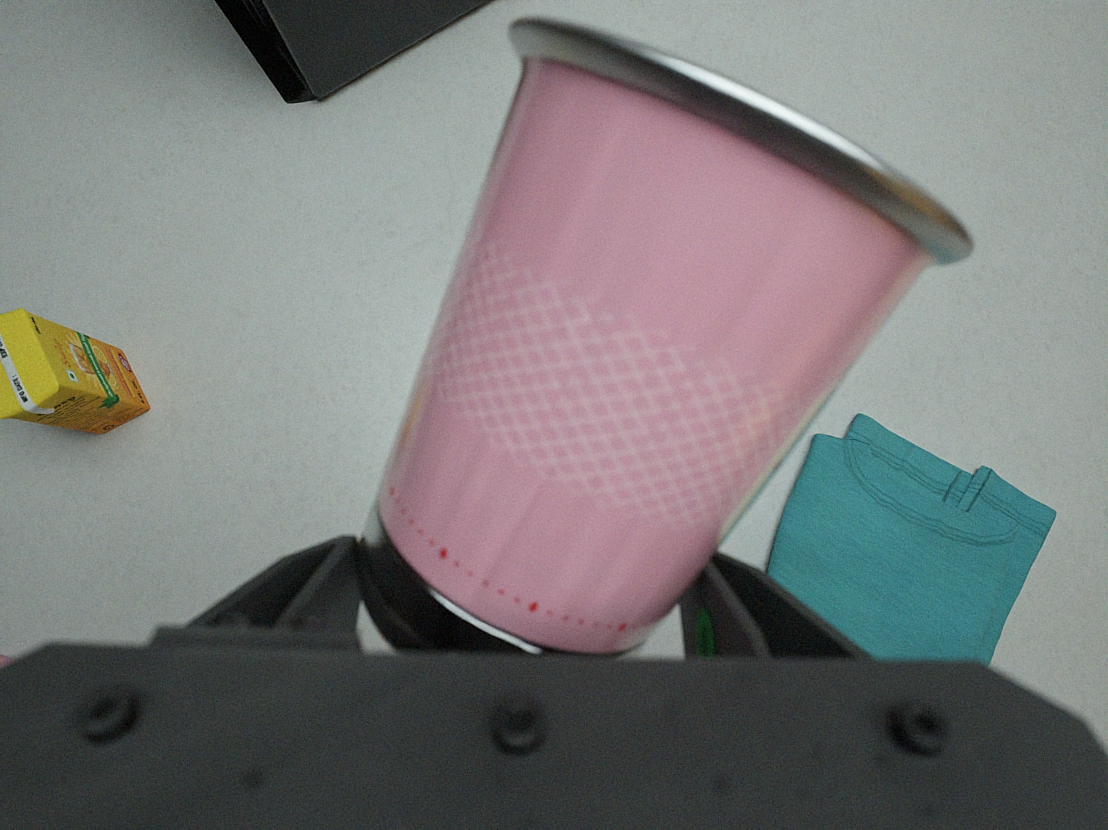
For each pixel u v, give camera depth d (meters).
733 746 0.060
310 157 0.504
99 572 0.460
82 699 0.061
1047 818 0.055
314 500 0.474
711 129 0.076
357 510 0.475
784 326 0.086
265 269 0.492
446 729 0.060
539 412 0.094
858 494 0.490
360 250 0.498
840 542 0.483
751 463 0.099
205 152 0.499
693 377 0.088
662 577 0.107
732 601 0.109
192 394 0.478
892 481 0.495
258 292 0.489
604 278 0.086
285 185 0.500
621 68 0.078
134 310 0.482
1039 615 0.496
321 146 0.505
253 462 0.475
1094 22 0.561
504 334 0.095
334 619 0.120
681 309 0.084
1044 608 0.497
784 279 0.082
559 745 0.059
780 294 0.083
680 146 0.078
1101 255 0.535
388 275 0.497
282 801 0.054
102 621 0.456
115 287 0.483
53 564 0.458
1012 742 0.061
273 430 0.478
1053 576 0.501
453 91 0.517
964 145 0.538
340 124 0.508
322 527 0.473
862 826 0.054
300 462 0.477
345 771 0.057
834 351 0.092
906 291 0.095
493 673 0.066
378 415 0.484
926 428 0.508
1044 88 0.550
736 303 0.083
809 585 0.475
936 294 0.521
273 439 0.478
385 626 0.117
